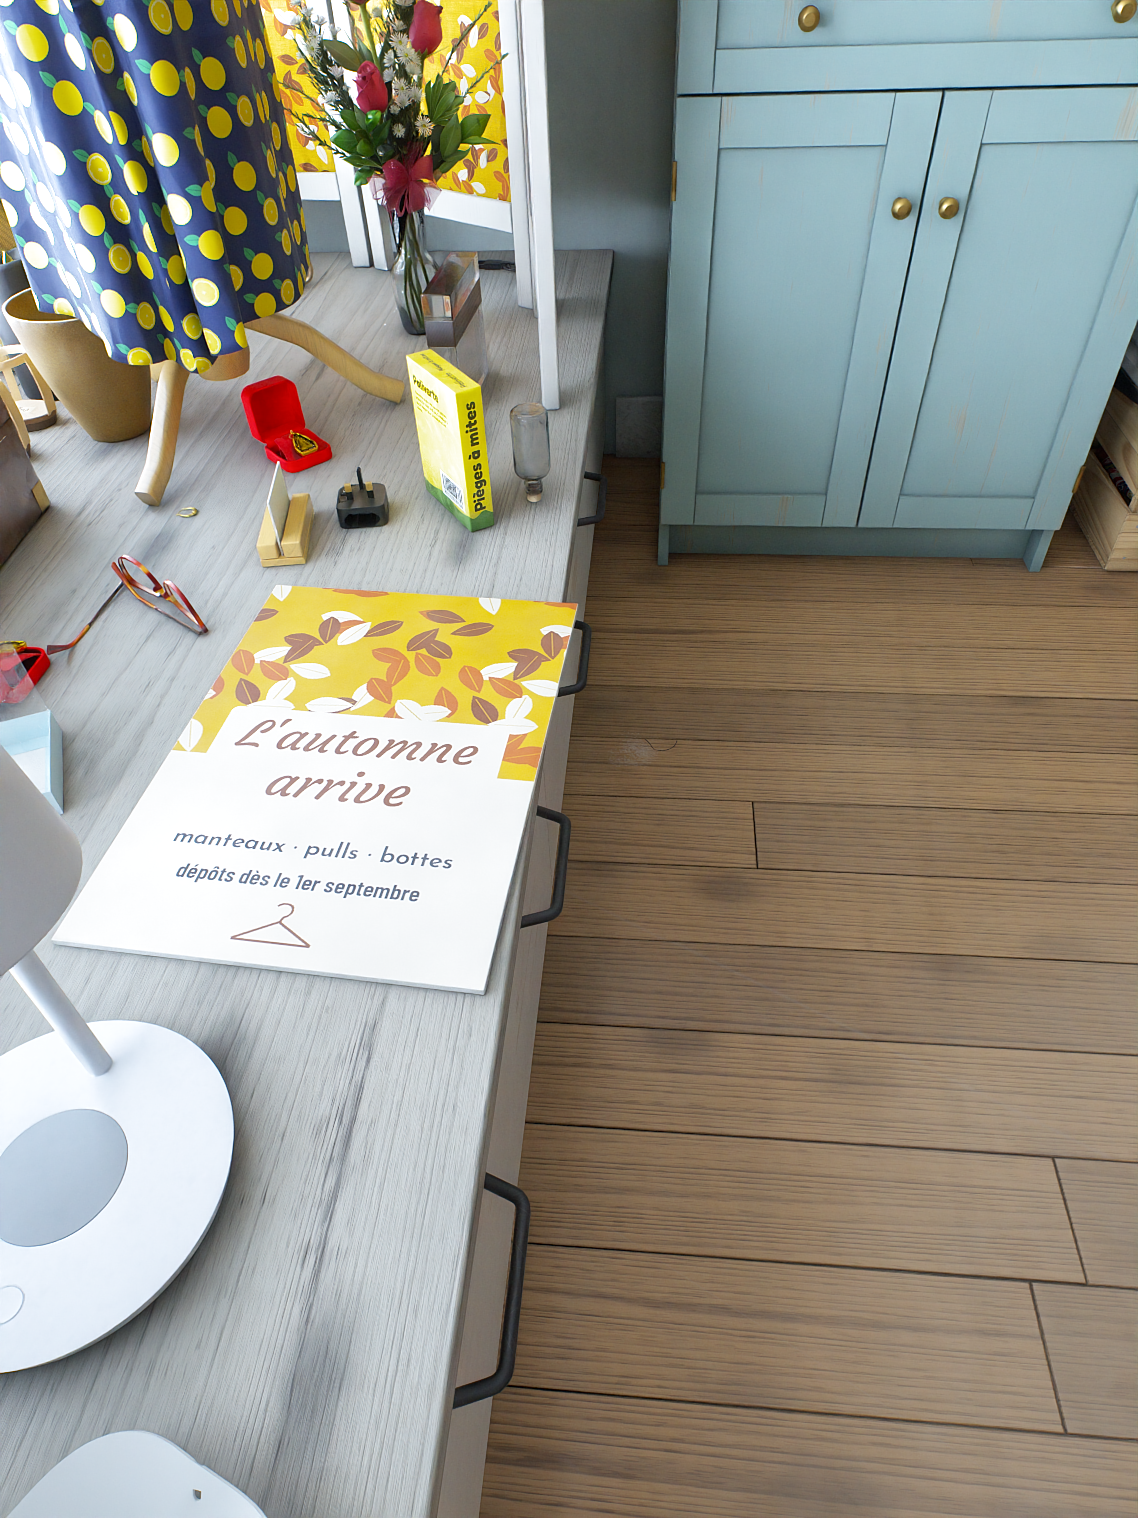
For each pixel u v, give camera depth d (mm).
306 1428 452
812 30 1123
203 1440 450
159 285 914
